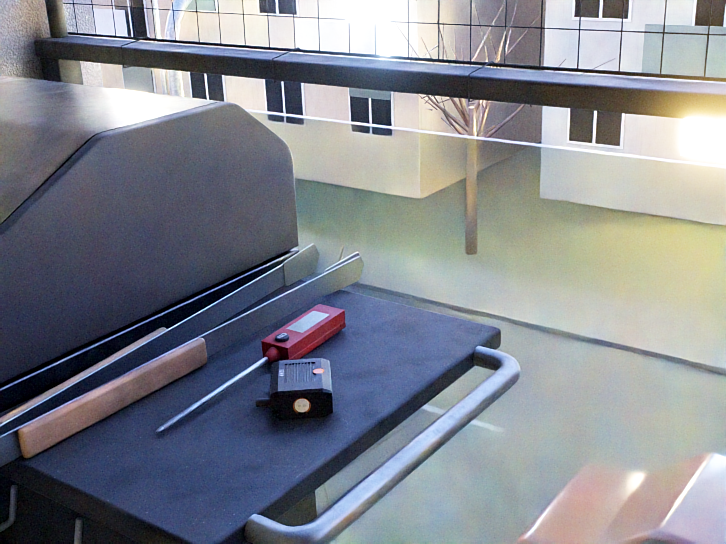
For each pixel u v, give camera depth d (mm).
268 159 863
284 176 885
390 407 662
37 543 675
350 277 870
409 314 807
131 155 735
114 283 745
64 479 595
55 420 627
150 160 751
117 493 578
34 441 617
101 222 723
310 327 750
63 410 632
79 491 583
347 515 557
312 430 637
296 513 1002
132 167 738
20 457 621
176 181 777
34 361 698
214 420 655
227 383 688
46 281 693
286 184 890
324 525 545
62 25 1363
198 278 819
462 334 766
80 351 731
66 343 718
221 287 844
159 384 695
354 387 690
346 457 623
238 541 547
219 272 838
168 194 773
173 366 703
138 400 685
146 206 756
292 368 676
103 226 725
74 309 718
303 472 592
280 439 628
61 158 706
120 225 739
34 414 641
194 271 813
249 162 843
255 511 557
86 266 720
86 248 716
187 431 642
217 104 804
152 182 757
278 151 872
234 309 813
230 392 691
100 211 721
